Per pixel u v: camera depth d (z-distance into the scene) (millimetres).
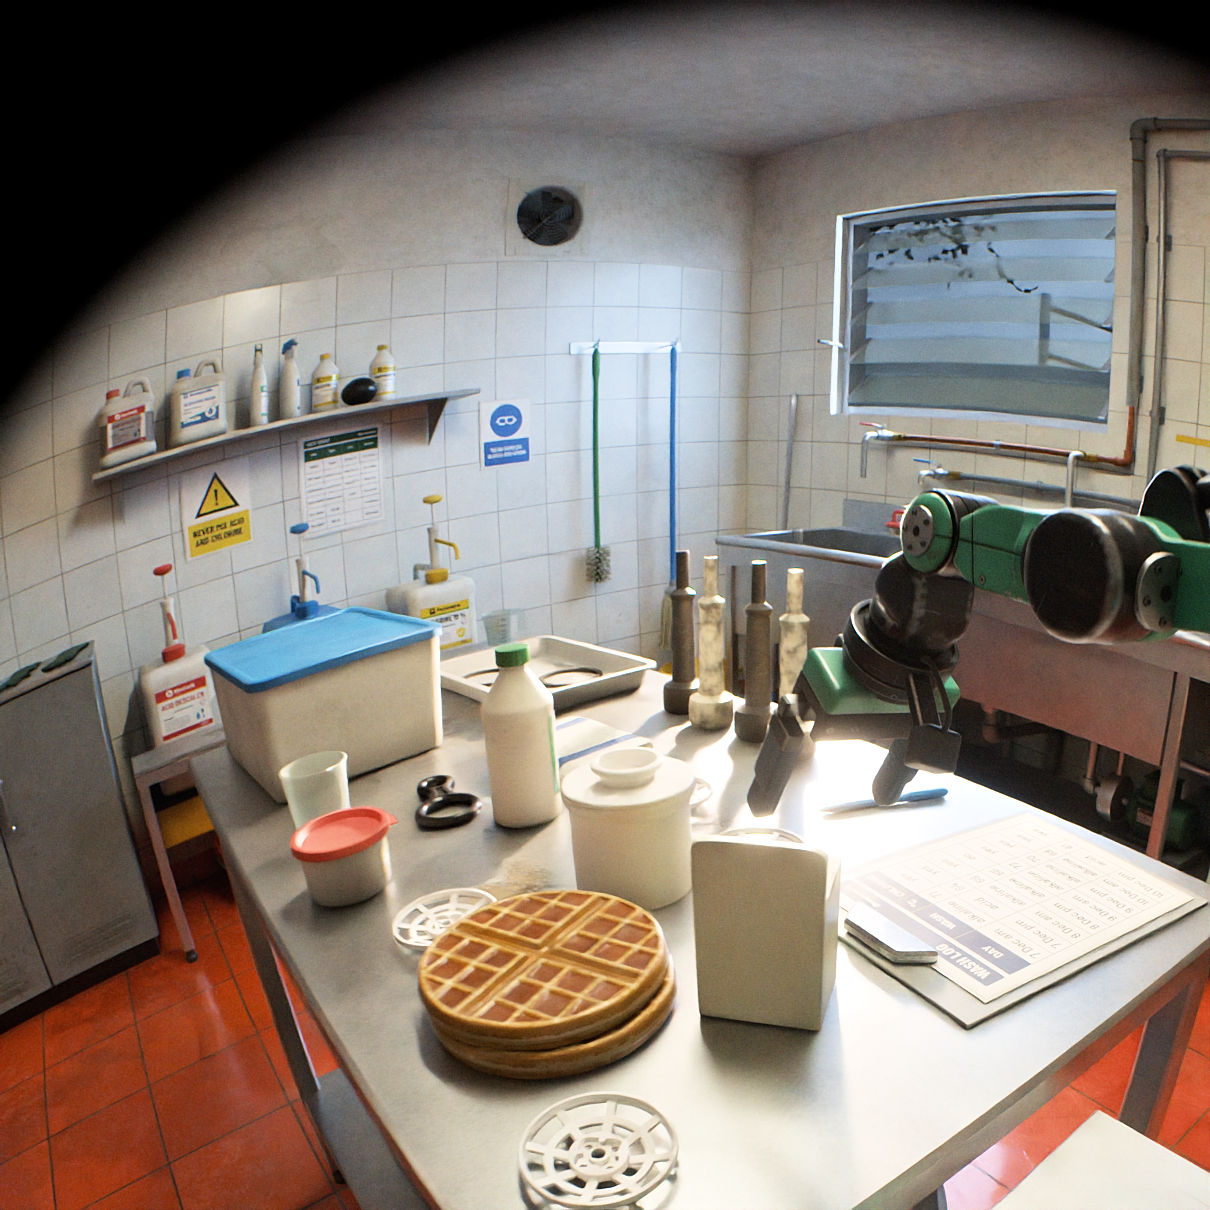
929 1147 525
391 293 2054
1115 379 2167
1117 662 2051
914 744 407
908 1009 635
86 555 1804
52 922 1873
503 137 1897
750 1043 600
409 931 687
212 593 2206
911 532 373
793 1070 579
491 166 1955
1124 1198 564
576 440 2853
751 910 567
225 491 2057
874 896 752
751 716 1043
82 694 1699
